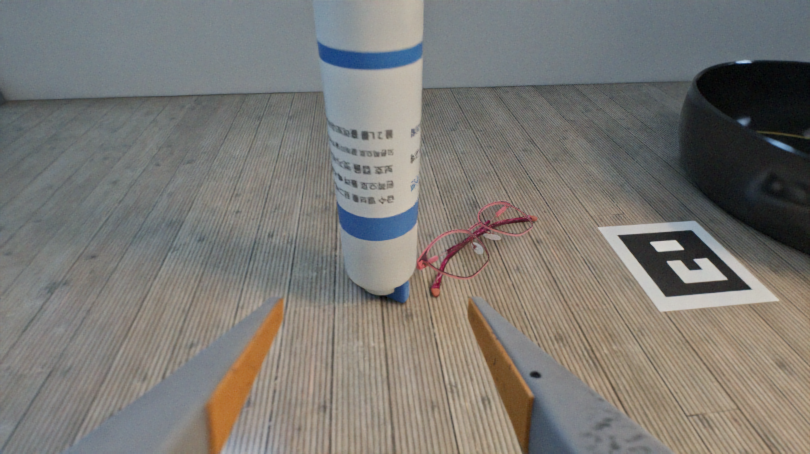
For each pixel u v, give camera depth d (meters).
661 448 0.073
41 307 0.292
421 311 0.297
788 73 0.511
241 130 0.518
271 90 0.616
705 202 0.414
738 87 0.519
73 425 0.228
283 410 0.237
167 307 0.294
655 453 0.072
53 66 0.556
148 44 0.556
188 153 0.469
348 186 0.228
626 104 0.614
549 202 0.408
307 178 0.433
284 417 0.234
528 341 0.115
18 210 0.379
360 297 0.306
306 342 0.274
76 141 0.486
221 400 0.088
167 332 0.278
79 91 0.580
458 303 0.303
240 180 0.427
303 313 0.293
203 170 0.441
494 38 0.614
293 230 0.365
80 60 0.556
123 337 0.274
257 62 0.589
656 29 0.639
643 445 0.074
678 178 0.450
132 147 0.477
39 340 0.270
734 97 0.525
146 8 0.530
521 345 0.112
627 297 0.312
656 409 0.243
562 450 0.075
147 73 0.578
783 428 0.236
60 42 0.540
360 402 0.242
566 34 0.625
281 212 0.386
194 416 0.079
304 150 0.481
